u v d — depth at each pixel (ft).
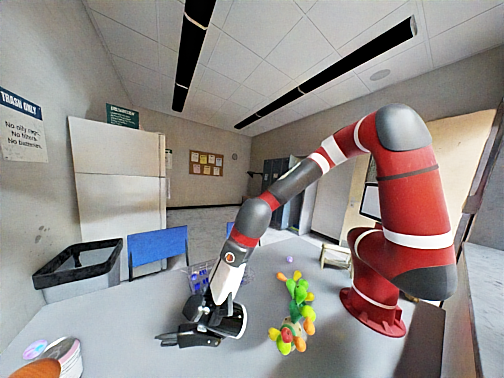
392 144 0.949
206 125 14.309
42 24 2.838
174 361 1.217
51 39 3.068
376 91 7.283
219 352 1.305
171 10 4.314
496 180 2.086
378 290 1.659
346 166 8.513
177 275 2.222
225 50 5.578
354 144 1.215
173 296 1.845
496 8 3.706
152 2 4.144
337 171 8.956
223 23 4.589
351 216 7.534
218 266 1.240
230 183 17.013
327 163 1.453
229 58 5.949
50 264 2.747
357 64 5.525
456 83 5.305
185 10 4.163
